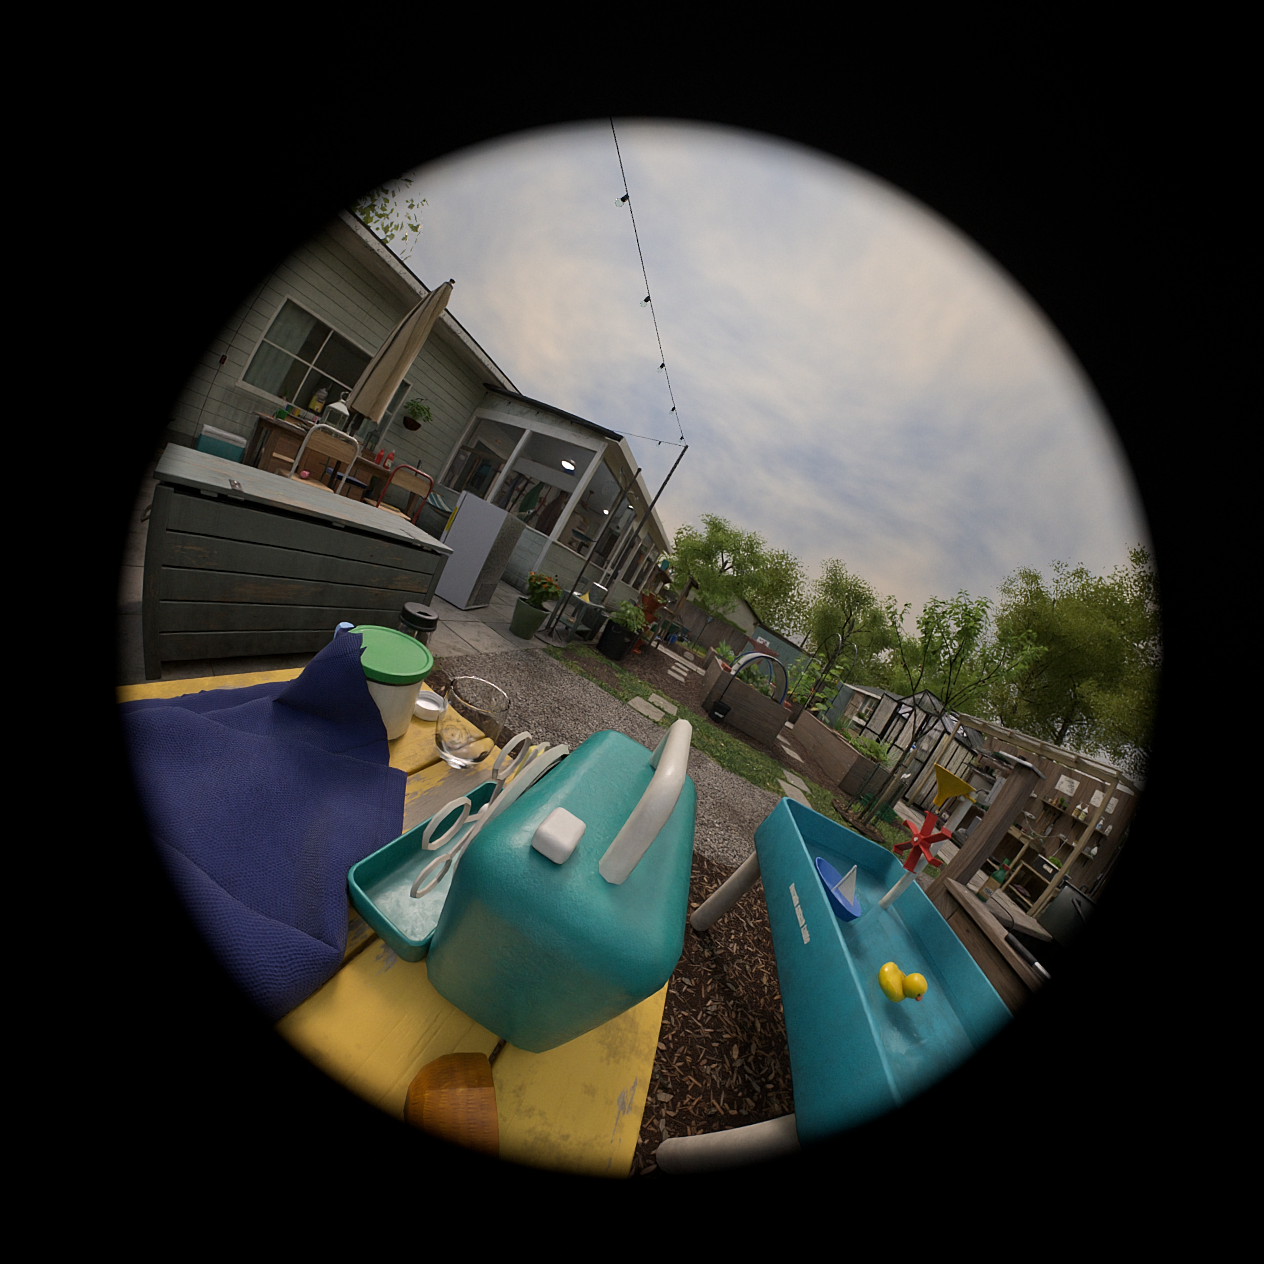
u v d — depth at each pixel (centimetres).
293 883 9.3
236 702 14.0
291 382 251.5
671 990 51.3
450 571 217.2
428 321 150.9
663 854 11.5
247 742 12.7
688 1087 28.7
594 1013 6.9
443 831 19.8
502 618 266.3
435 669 132.1
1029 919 52.1
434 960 8.9
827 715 1121.4
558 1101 6.7
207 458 36.9
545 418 410.2
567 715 167.5
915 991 22.7
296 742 15.9
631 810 13.5
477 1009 8.3
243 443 149.0
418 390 330.0
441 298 144.8
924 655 228.7
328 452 120.1
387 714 23.0
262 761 12.6
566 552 464.6
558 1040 7.6
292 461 157.3
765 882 54.3
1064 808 191.0
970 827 76.8
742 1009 49.7
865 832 211.1
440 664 138.6
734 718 352.7
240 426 148.8
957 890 61.9
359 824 14.8
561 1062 8.9
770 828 67.4
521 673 184.6
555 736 140.9
